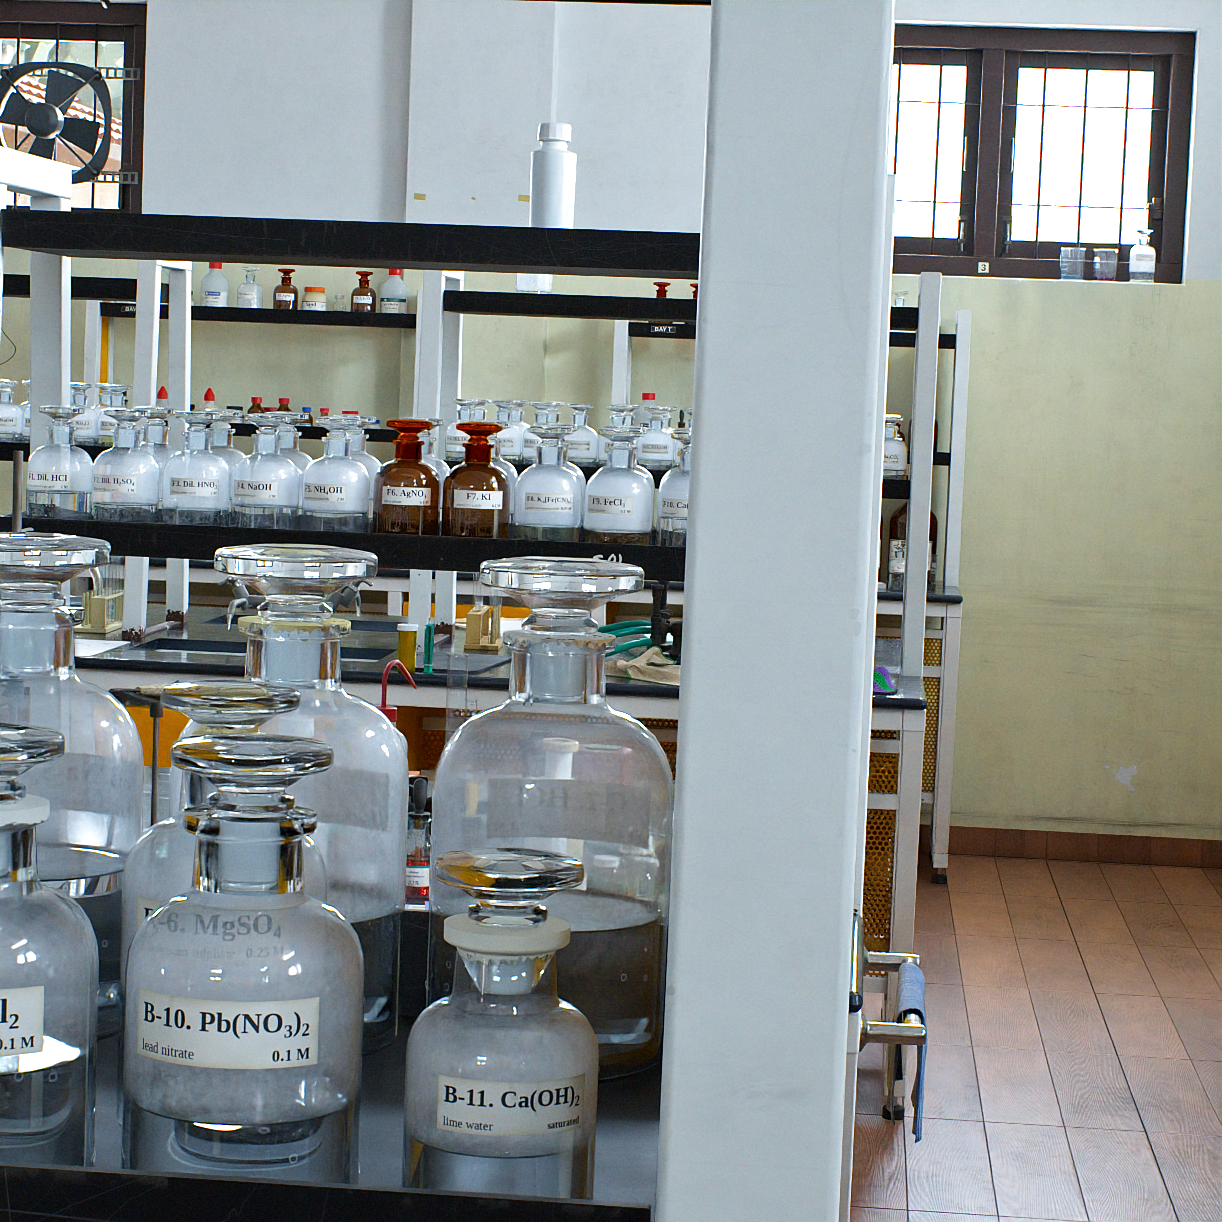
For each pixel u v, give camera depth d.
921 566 5.386
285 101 8.233
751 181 0.587
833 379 0.586
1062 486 8.111
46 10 8.378
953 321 8.103
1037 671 8.161
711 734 0.589
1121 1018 6.150
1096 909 7.439
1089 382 8.080
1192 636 8.111
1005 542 8.139
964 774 8.205
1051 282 8.068
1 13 8.392
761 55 0.587
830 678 0.587
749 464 0.588
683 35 8.109
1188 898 7.658
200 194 8.278
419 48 8.123
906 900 5.114
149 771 3.754
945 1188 4.788
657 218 8.159
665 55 8.119
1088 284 8.058
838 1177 0.589
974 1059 5.723
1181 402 8.060
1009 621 8.157
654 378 8.197
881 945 5.824
